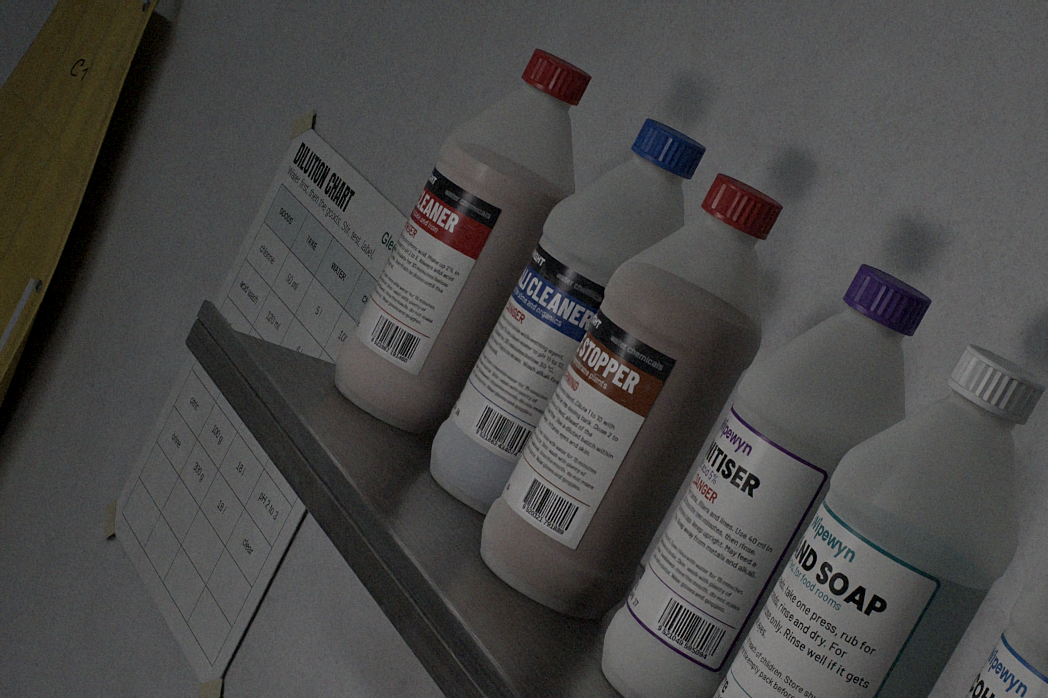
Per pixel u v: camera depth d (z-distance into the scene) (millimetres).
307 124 1904
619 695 1121
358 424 1351
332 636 1636
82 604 1995
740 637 1099
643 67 1529
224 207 2002
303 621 1676
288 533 1722
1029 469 1138
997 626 1124
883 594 978
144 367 2038
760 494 1086
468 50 1730
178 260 2047
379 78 1835
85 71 2272
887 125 1306
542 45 1644
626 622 1127
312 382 1390
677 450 1182
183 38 2192
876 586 978
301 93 1944
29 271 2226
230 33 2104
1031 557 1120
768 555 1089
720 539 1094
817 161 1348
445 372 1377
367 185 1786
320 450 1226
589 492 1178
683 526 1112
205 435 1886
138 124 2219
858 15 1358
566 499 1181
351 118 1854
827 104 1356
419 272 1365
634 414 1169
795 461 1080
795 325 1319
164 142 2154
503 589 1189
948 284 1226
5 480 2224
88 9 2298
